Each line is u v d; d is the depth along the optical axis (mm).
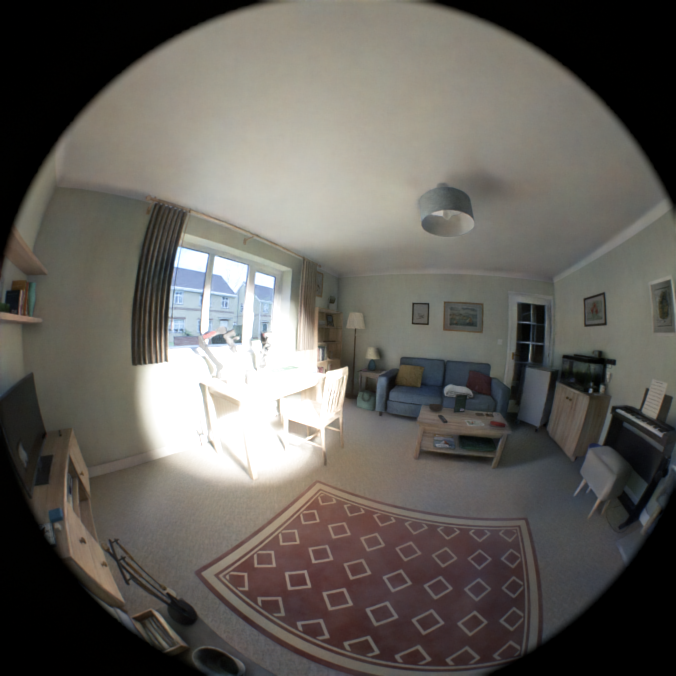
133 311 931
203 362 1736
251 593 391
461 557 609
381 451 1943
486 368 2737
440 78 270
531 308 2501
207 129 528
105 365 826
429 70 239
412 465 1667
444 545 734
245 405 1295
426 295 3330
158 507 691
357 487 1381
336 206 1654
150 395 1212
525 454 1486
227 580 421
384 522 999
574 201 621
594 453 590
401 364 3360
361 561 694
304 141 828
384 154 940
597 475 458
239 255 2128
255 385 1562
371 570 629
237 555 607
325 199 1536
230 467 1416
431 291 3286
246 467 1470
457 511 1007
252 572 525
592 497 473
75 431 470
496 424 1460
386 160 998
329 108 570
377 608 383
